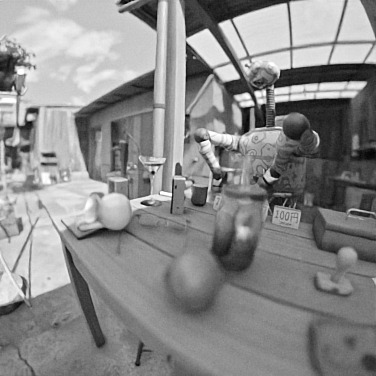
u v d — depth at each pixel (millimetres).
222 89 2505
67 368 375
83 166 5378
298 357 70
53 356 410
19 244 1247
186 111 2621
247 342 107
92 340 545
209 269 149
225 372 80
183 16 666
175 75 707
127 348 537
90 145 5333
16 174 6486
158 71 689
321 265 197
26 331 484
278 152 374
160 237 347
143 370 430
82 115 4982
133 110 3536
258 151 555
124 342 569
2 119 1948
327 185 2287
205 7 841
